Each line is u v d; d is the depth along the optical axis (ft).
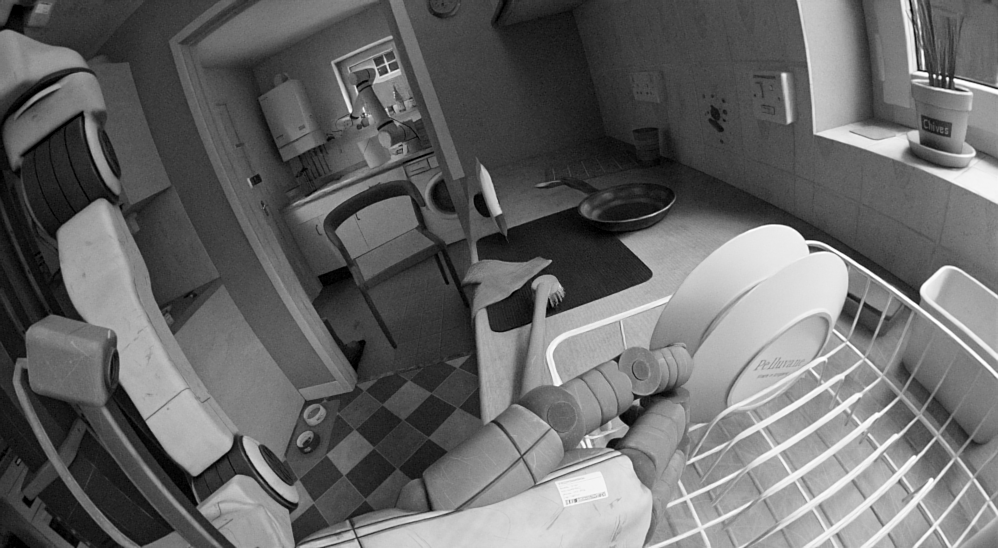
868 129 1.172
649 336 1.403
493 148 4.713
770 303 0.593
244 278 5.189
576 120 4.624
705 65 2.056
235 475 0.841
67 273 0.630
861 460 0.600
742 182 2.165
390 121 9.297
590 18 3.566
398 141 9.577
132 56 3.298
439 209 10.493
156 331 0.841
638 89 3.027
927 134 0.731
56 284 4.668
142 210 4.406
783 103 1.393
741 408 0.754
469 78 4.286
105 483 0.622
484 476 0.323
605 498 0.314
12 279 0.533
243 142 8.693
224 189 4.485
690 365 0.477
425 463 4.507
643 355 0.465
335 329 8.652
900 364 0.718
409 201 10.355
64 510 0.431
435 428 5.045
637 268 1.829
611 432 1.023
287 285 5.372
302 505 4.163
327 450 5.103
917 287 0.879
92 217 0.728
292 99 9.511
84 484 0.534
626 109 3.728
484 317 1.902
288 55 9.670
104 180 0.762
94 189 0.726
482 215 3.174
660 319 0.817
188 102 3.831
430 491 0.320
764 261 0.724
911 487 0.393
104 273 0.719
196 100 3.861
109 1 2.294
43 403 0.508
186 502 0.208
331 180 11.575
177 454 0.762
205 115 4.035
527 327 1.719
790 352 0.664
